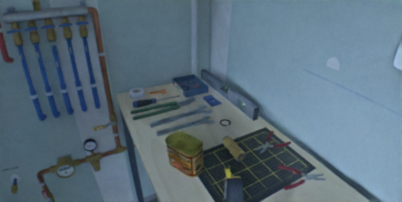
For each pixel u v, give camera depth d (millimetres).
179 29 1086
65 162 945
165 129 752
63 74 886
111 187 1224
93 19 820
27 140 893
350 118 616
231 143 675
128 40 980
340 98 632
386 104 527
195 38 1109
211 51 1203
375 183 581
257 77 923
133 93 913
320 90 683
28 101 845
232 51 1038
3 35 716
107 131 1088
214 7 1093
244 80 1003
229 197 490
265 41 843
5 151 852
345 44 589
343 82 615
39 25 774
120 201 1296
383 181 561
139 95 920
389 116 525
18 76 793
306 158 679
